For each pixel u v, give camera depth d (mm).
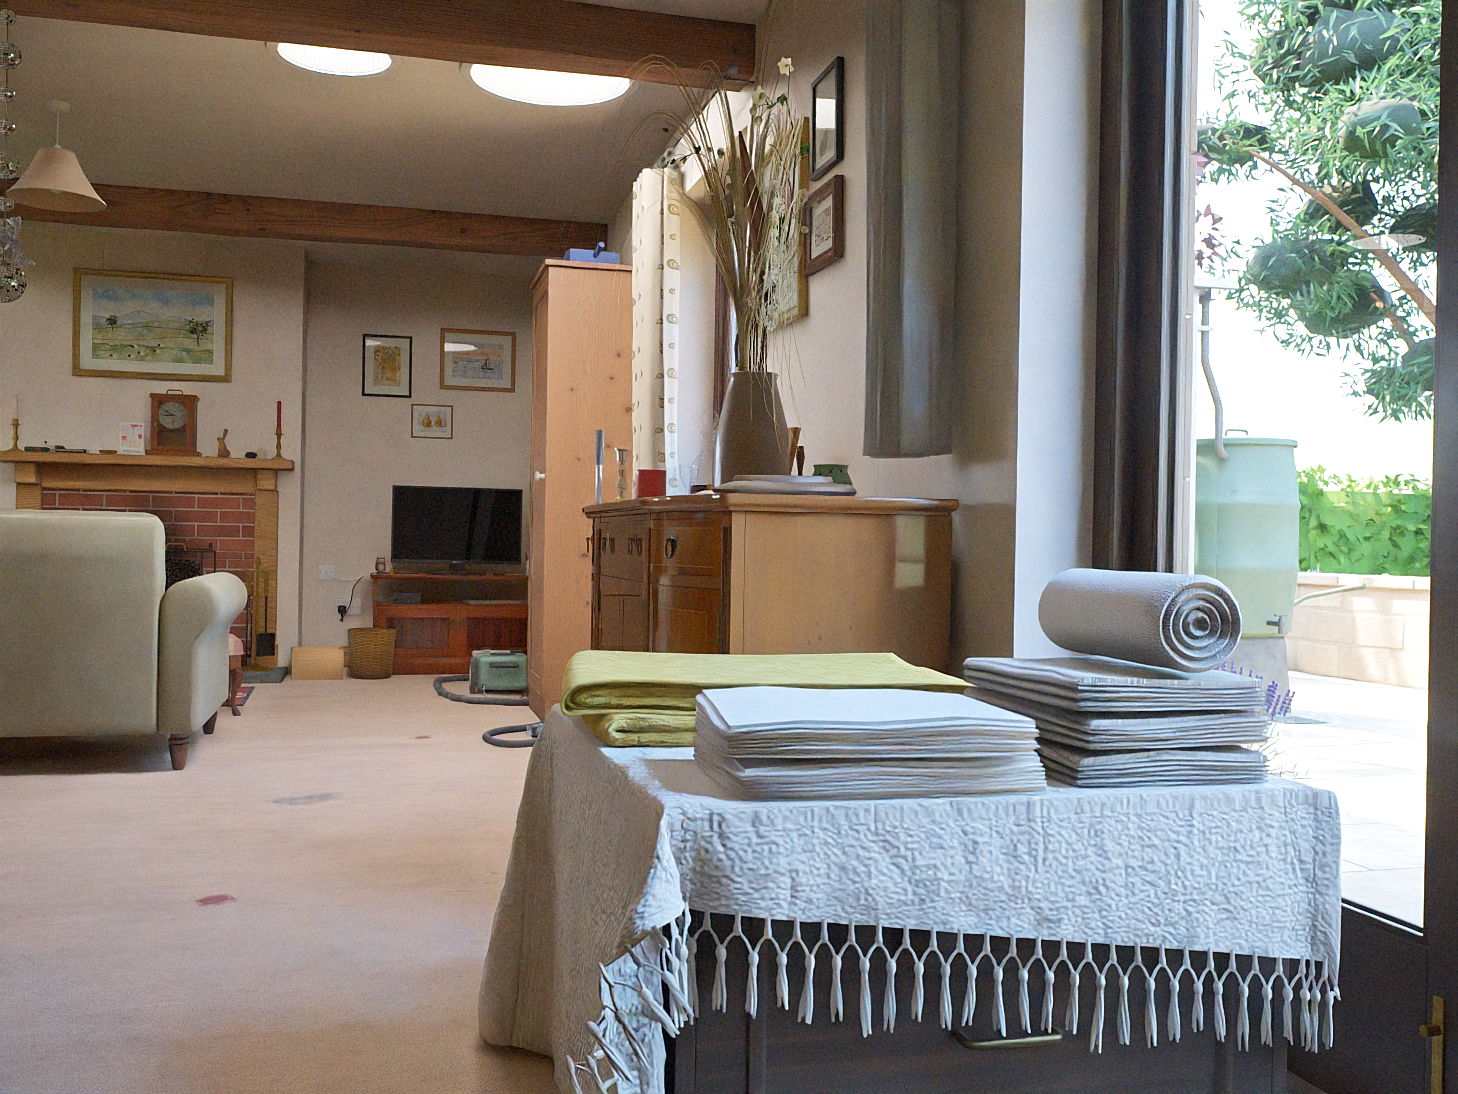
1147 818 1344
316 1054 1922
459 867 3026
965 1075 1320
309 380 7523
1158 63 2234
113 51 4280
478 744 4832
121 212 5933
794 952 1272
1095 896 1325
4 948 2384
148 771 4172
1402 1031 1674
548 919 1916
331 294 7550
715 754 1347
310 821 3485
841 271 3195
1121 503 2278
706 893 1227
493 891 2826
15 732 4045
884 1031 1297
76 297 6820
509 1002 1922
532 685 5690
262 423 7081
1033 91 2303
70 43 4216
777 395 2999
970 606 2474
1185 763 1390
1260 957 1408
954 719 1300
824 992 1281
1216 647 1395
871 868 1265
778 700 1439
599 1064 1486
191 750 4589
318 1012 2092
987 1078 1327
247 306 7056
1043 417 2314
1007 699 1523
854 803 1266
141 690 4134
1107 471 2296
